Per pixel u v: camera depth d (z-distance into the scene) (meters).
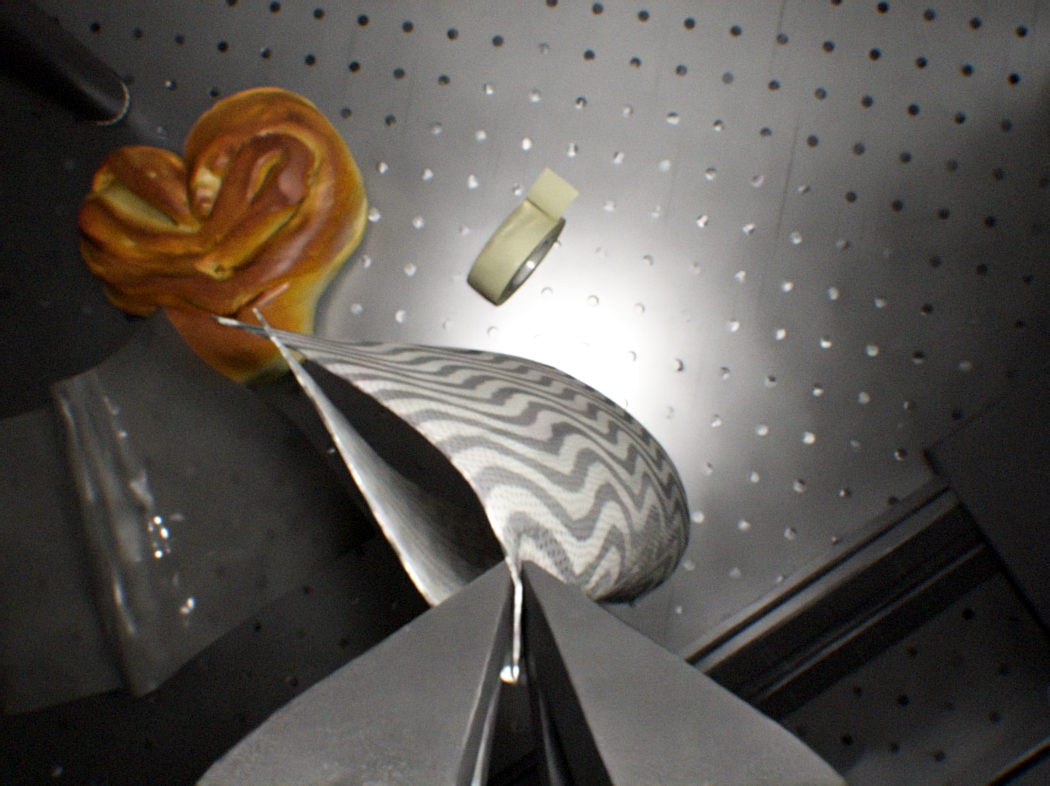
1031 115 0.370
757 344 0.375
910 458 0.372
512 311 0.380
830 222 0.374
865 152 0.373
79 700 0.390
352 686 0.069
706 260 0.376
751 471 0.375
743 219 0.376
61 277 0.390
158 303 0.346
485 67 0.381
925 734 0.372
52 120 0.390
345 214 0.355
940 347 0.372
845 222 0.374
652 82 0.377
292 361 0.155
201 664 0.388
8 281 0.391
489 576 0.106
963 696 0.371
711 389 0.376
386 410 0.395
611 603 0.378
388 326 0.383
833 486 0.374
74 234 0.389
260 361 0.355
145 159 0.342
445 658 0.077
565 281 0.379
